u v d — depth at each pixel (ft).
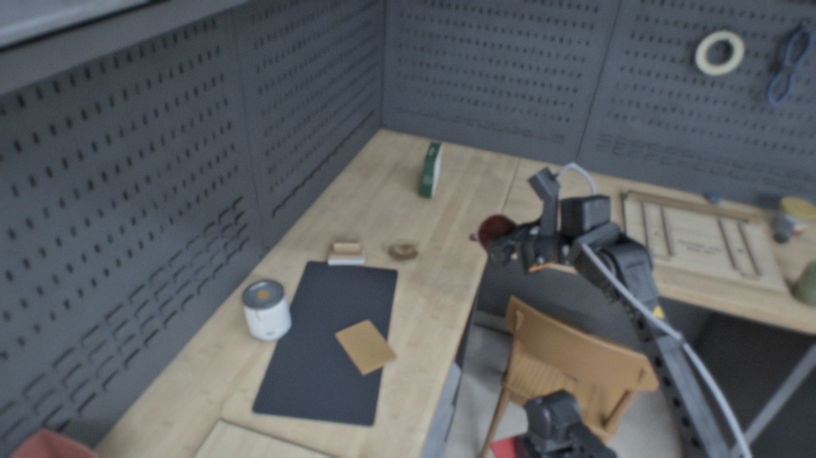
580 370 4.522
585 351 4.386
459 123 6.070
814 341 4.304
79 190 2.423
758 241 4.883
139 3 1.719
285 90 4.017
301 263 4.328
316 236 4.634
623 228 5.025
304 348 3.593
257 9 3.417
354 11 4.877
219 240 3.644
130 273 2.877
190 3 1.939
